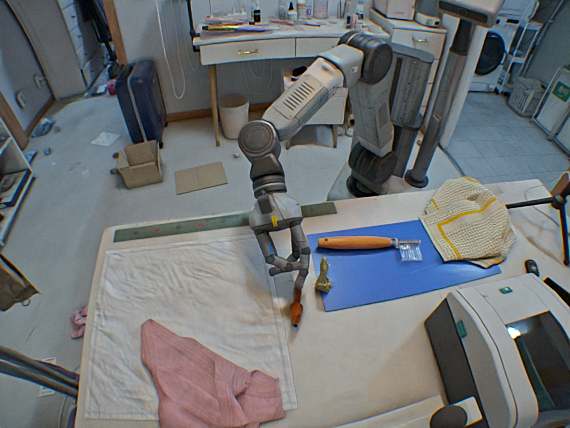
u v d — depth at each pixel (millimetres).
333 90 593
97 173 1934
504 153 2134
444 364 468
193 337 531
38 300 1311
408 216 721
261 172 553
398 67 827
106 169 1958
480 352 372
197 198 1780
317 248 658
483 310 405
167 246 659
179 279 607
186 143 2123
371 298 583
